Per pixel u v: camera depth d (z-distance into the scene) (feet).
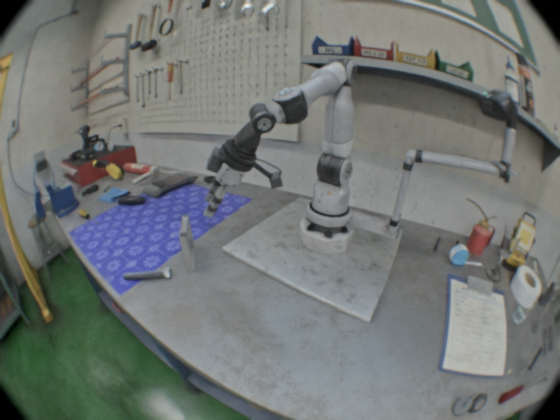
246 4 1.973
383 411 0.772
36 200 1.906
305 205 2.726
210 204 1.427
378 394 0.877
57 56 3.112
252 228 2.260
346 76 1.357
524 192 1.563
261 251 1.945
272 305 1.490
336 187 1.774
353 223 1.924
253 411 2.310
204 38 2.603
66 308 3.705
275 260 1.846
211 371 1.028
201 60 2.792
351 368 1.053
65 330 3.126
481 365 0.783
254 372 1.047
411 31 1.609
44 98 3.514
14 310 2.020
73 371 2.289
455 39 1.364
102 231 2.150
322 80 1.219
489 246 1.984
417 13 1.437
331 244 1.861
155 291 1.515
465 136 1.837
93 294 4.400
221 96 2.921
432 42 1.551
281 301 1.524
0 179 1.955
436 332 1.175
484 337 0.980
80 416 1.280
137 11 2.907
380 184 2.572
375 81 2.094
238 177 1.301
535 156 1.282
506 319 1.026
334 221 1.807
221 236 2.202
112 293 1.419
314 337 1.262
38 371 1.418
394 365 1.027
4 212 2.280
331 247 1.877
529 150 1.332
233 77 2.717
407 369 0.983
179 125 3.506
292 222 2.378
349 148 1.646
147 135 4.186
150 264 1.770
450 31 1.341
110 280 1.532
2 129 1.873
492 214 1.946
